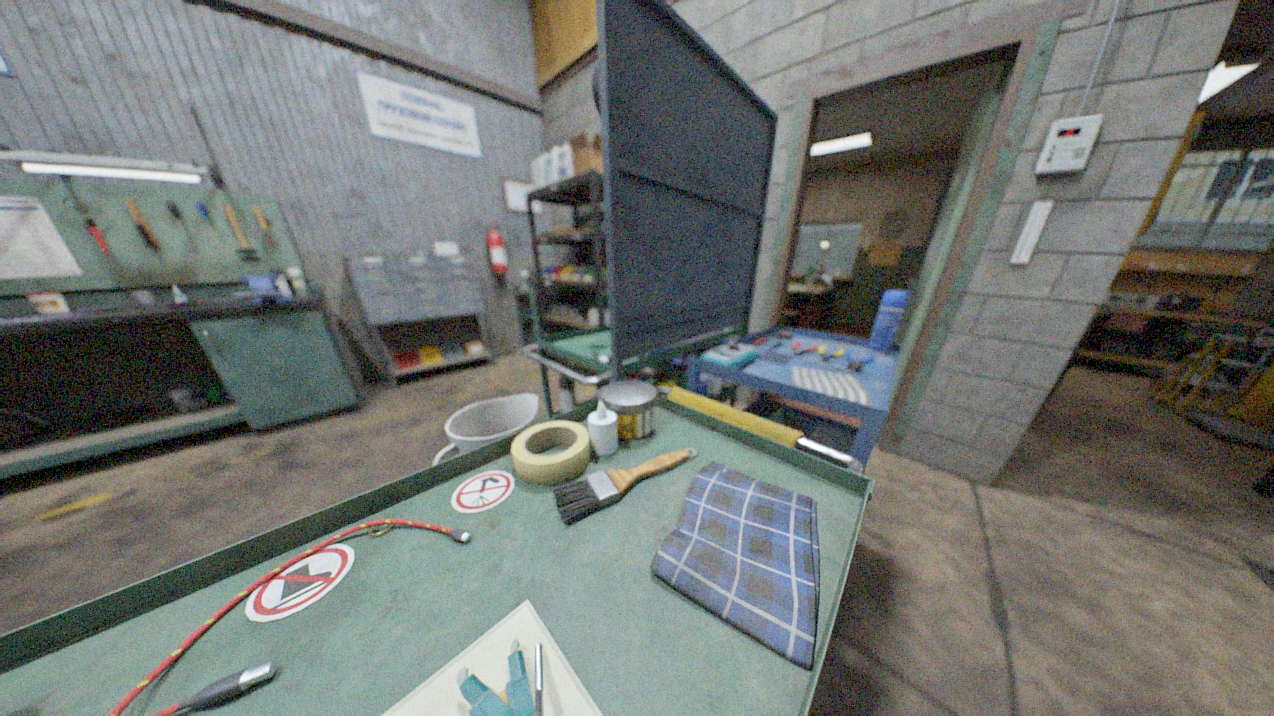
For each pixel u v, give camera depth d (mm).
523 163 3137
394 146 2378
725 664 209
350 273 2177
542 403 2372
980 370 1381
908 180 4429
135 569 994
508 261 3319
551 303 3866
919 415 1606
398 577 265
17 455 1292
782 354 885
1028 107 1055
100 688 175
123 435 1500
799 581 262
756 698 191
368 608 239
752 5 1579
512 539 307
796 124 1613
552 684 196
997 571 1048
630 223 651
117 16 1372
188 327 1868
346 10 1966
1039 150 1073
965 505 1362
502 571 274
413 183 2532
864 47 1331
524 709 175
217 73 1671
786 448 423
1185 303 2874
